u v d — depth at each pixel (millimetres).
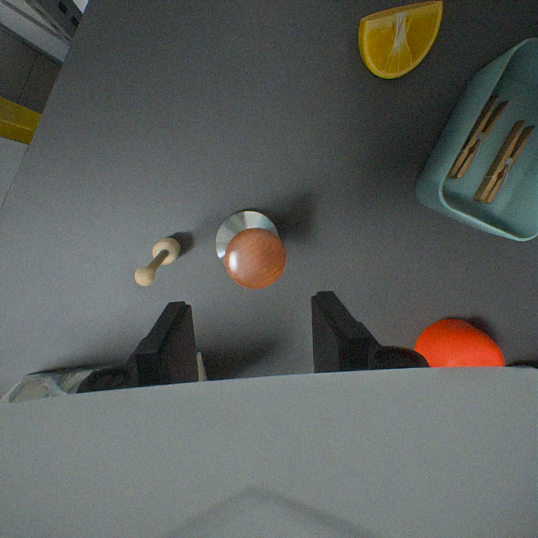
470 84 303
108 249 315
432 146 323
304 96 303
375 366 76
